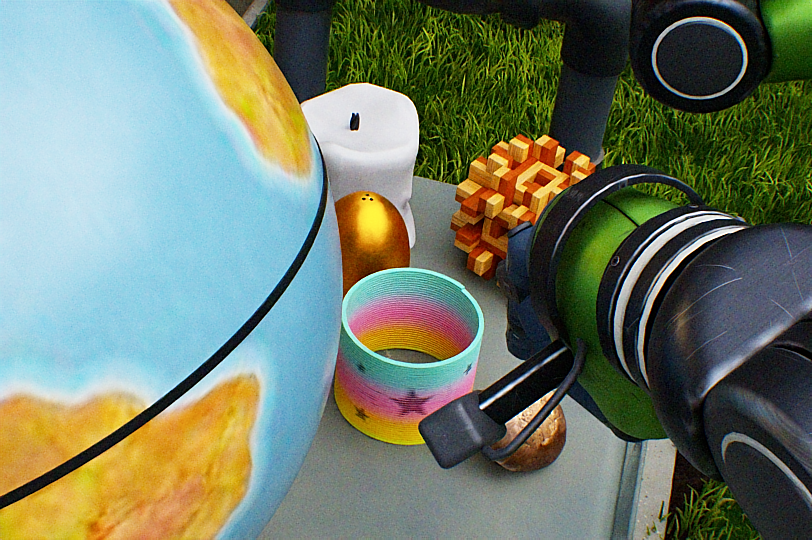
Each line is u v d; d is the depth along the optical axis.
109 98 0.324
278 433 0.369
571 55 1.154
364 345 0.697
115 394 0.318
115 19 0.337
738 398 0.318
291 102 0.394
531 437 0.636
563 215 0.427
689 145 2.176
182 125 0.336
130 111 0.326
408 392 0.636
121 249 0.317
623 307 0.395
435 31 2.288
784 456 0.307
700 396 0.349
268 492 0.380
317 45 1.216
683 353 0.356
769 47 0.943
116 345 0.316
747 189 2.088
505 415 0.437
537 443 0.638
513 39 2.314
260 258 0.350
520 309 0.501
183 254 0.329
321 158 0.411
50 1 0.329
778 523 0.326
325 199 0.393
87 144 0.316
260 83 0.374
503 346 0.719
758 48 0.938
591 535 0.631
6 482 0.310
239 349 0.344
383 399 0.642
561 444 0.650
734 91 0.964
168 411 0.329
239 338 0.343
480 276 0.759
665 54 0.951
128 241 0.318
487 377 0.701
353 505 0.629
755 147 2.194
